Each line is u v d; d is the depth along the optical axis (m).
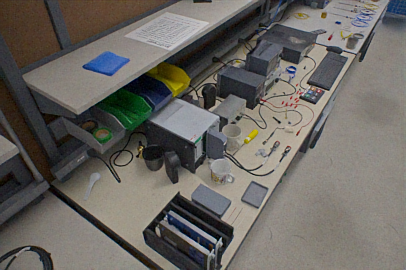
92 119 1.087
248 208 1.081
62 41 0.967
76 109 0.774
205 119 1.175
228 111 1.340
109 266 0.921
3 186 0.972
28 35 0.879
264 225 2.005
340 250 1.882
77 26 1.002
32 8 0.858
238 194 1.126
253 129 1.399
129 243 0.979
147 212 1.064
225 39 1.790
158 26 1.161
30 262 0.927
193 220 0.963
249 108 1.502
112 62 0.942
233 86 1.476
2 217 0.931
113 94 1.148
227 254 0.954
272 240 1.926
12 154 0.671
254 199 1.106
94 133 1.005
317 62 1.873
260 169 1.218
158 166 1.175
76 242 0.977
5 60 0.794
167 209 1.003
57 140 1.121
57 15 0.919
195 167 1.187
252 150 1.297
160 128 1.141
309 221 2.031
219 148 1.158
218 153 1.181
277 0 2.300
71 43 0.998
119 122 0.995
